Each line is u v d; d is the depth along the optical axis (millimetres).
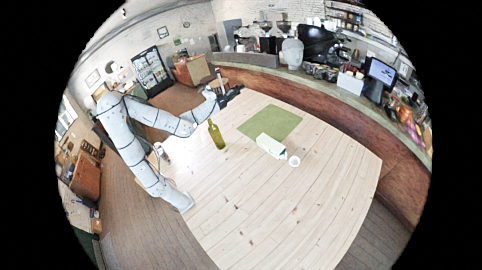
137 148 373
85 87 2020
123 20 1546
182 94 3665
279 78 1358
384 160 823
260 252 544
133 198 1695
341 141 853
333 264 404
